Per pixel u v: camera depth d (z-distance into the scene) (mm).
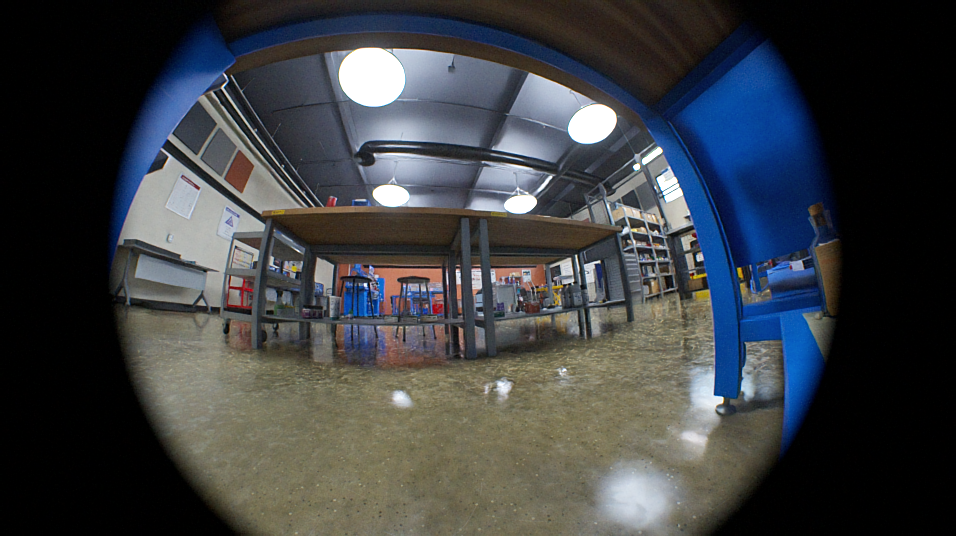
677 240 2119
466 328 1085
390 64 1663
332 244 1523
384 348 1305
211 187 1710
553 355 926
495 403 480
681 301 1780
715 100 223
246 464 97
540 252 2031
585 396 428
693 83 183
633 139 3815
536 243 1877
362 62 1511
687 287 1927
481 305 6740
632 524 64
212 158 1566
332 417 329
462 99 3377
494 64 2619
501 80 2956
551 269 10367
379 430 320
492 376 722
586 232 1629
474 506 142
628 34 166
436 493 165
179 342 335
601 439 238
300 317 1043
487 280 1190
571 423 319
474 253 1874
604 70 252
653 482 105
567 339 1274
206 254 1742
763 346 213
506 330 2256
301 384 465
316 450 201
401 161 5071
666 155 297
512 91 3201
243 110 1941
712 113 246
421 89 3037
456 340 1592
